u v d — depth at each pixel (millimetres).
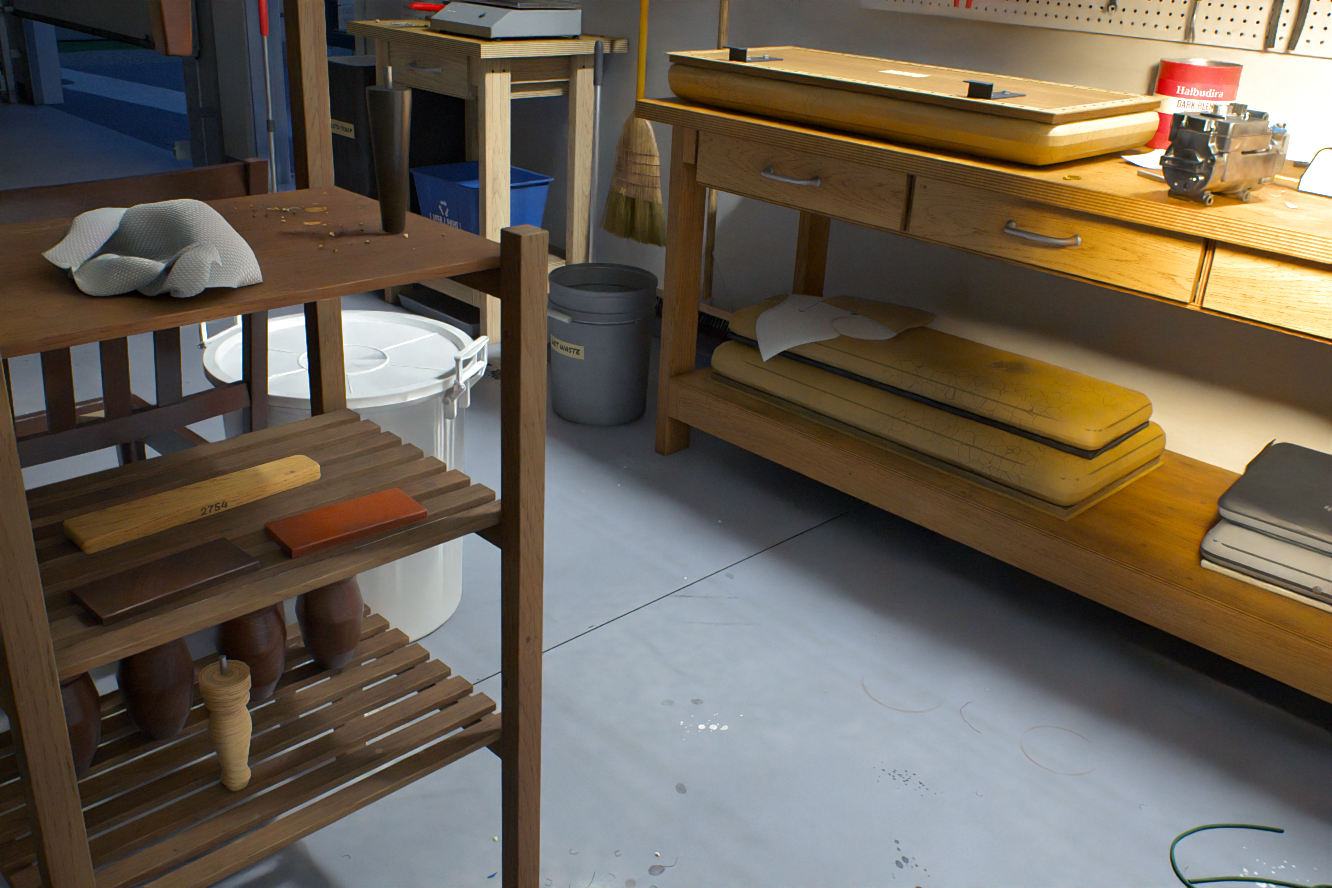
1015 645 2266
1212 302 1923
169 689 1376
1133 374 2727
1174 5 2441
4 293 1032
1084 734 2020
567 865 1678
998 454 2367
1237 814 1850
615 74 3698
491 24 3303
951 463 2449
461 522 1327
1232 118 1849
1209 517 2337
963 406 2463
